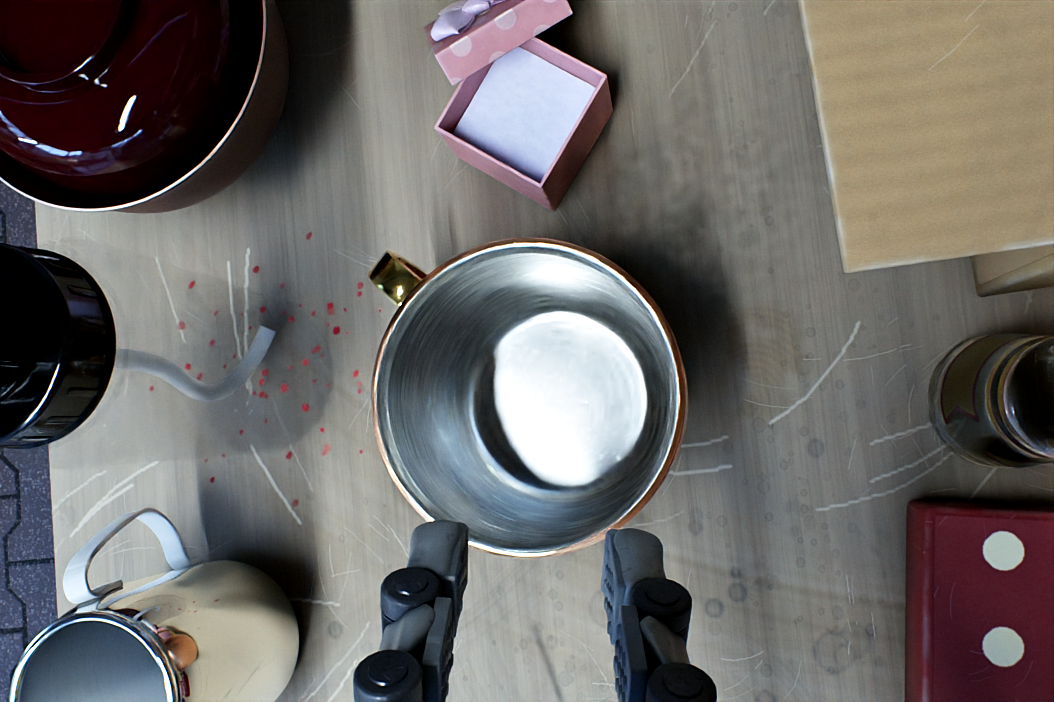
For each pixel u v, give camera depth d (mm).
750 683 327
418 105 362
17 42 295
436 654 172
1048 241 215
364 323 360
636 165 346
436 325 312
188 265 374
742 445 333
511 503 331
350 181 365
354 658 351
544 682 339
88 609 278
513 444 345
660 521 336
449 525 210
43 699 294
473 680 343
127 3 285
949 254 215
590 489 338
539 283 328
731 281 338
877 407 326
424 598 186
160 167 309
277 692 338
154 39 289
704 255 340
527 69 332
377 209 362
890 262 215
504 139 332
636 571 197
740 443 333
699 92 344
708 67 345
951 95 218
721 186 341
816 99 220
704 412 336
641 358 338
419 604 185
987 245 215
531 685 339
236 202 372
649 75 348
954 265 325
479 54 316
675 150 344
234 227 372
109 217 381
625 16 351
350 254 363
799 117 338
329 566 355
